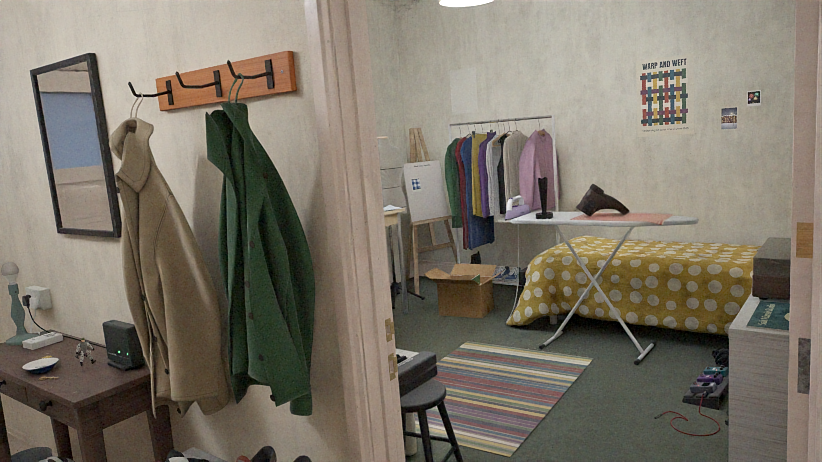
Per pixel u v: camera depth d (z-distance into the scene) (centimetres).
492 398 339.6
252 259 142.4
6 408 314.3
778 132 430.6
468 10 559.3
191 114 176.0
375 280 150.9
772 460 202.9
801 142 99.4
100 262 225.1
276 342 145.0
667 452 272.6
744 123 442.2
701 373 328.1
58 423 254.6
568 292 431.5
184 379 172.2
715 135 454.9
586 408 320.1
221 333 176.8
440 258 627.1
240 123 139.6
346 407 155.3
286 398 147.8
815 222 93.1
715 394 309.2
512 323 452.9
